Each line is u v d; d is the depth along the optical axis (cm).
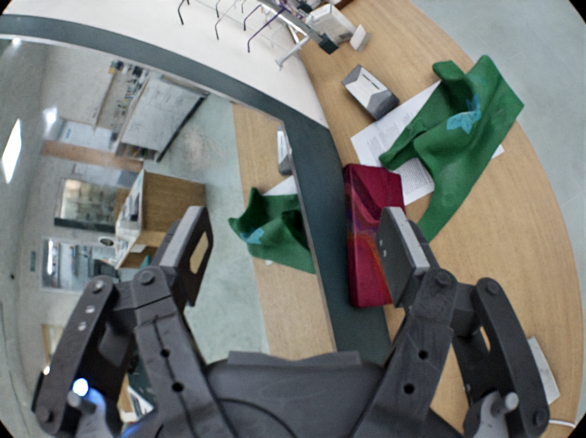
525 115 84.7
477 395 5.3
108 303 6.5
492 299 6.2
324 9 56.2
